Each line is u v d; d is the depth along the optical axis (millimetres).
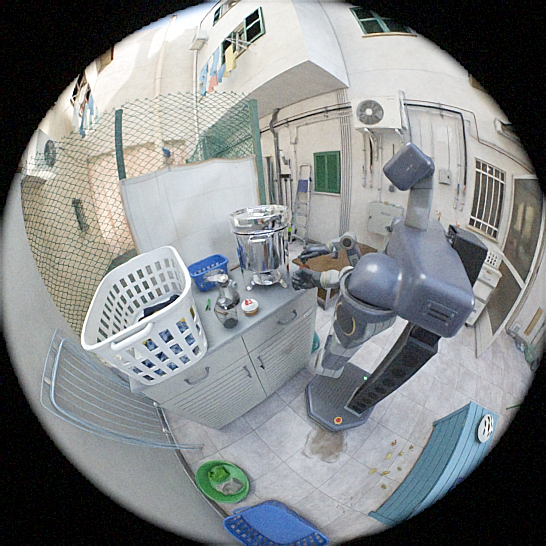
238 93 1798
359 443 662
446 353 1015
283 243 662
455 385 690
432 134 952
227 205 926
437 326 144
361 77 1063
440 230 295
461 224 1195
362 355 1315
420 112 873
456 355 933
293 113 2317
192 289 831
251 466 606
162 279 827
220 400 693
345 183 2377
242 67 1354
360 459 546
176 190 704
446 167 1052
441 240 237
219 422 785
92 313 313
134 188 558
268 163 1100
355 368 1005
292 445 746
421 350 330
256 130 830
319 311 1879
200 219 864
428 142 1069
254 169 936
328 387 921
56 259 868
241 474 540
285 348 892
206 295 779
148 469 239
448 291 126
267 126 2871
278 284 813
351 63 943
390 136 1439
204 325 612
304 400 1052
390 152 1581
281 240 646
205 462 537
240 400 826
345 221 2714
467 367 748
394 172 233
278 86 1509
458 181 981
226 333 576
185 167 683
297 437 798
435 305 140
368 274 221
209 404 642
